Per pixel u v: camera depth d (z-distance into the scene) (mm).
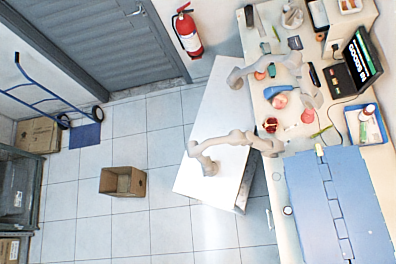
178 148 2762
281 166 1570
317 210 1221
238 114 1864
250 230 2343
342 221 1182
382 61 1429
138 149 2877
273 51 1819
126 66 2775
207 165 1630
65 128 3116
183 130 2812
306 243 1191
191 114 2847
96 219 2746
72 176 2982
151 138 2878
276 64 1783
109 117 3104
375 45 1473
